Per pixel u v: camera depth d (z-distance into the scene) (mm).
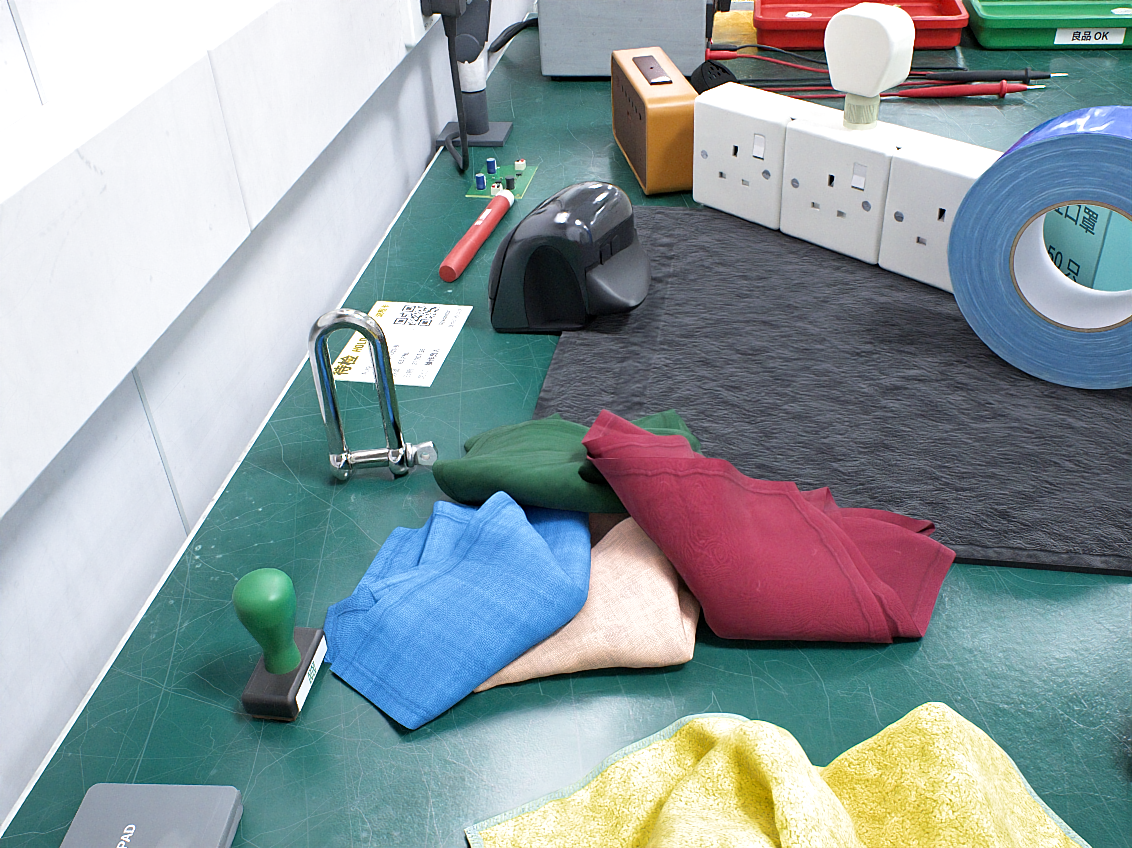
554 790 426
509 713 459
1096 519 534
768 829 367
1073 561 511
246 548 553
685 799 385
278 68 601
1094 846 396
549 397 645
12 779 463
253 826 420
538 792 426
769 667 472
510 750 443
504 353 697
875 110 734
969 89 1033
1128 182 553
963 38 1191
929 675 464
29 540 467
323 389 559
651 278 762
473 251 800
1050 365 628
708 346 684
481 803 423
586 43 1105
